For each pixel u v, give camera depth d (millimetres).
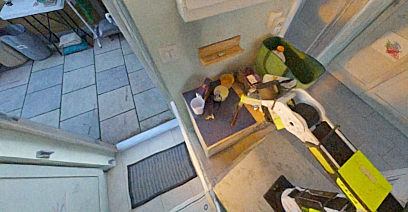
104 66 2239
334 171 237
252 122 832
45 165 905
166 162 1512
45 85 2030
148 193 1363
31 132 826
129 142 1618
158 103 1901
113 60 2313
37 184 805
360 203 220
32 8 1794
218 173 1469
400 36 1416
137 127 1720
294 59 861
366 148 1624
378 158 1568
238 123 827
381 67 1634
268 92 332
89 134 1666
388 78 1611
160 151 1566
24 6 1817
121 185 1403
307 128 272
